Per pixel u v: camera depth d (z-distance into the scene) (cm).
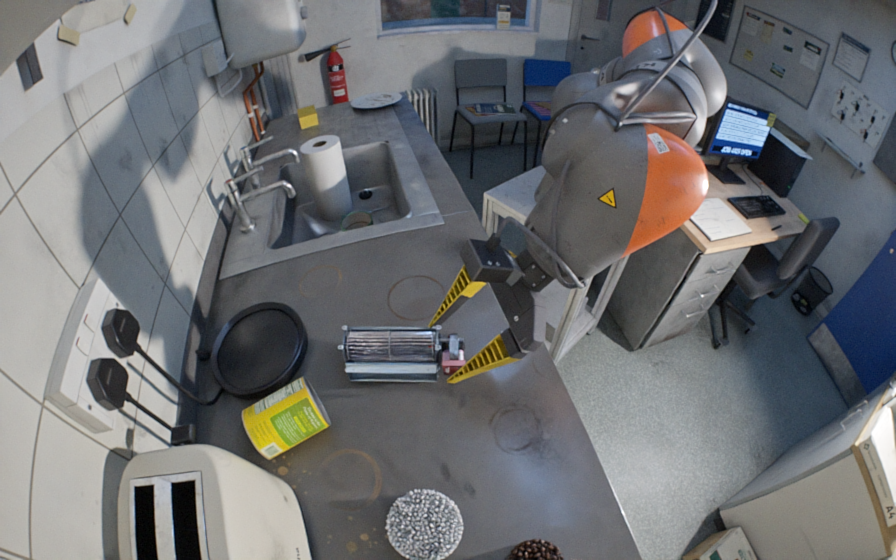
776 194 137.2
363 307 60.0
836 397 144.4
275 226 78.5
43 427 15.1
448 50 205.6
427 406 49.9
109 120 26.6
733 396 148.8
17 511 8.3
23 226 13.9
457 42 202.0
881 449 44.8
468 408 49.9
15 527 7.3
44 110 13.0
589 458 45.6
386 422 48.2
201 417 46.3
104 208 28.5
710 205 117.0
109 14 17.9
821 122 133.0
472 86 222.1
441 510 39.3
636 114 27.3
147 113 36.5
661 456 133.0
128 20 22.9
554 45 217.9
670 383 153.9
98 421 21.6
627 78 33.2
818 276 175.1
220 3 54.0
